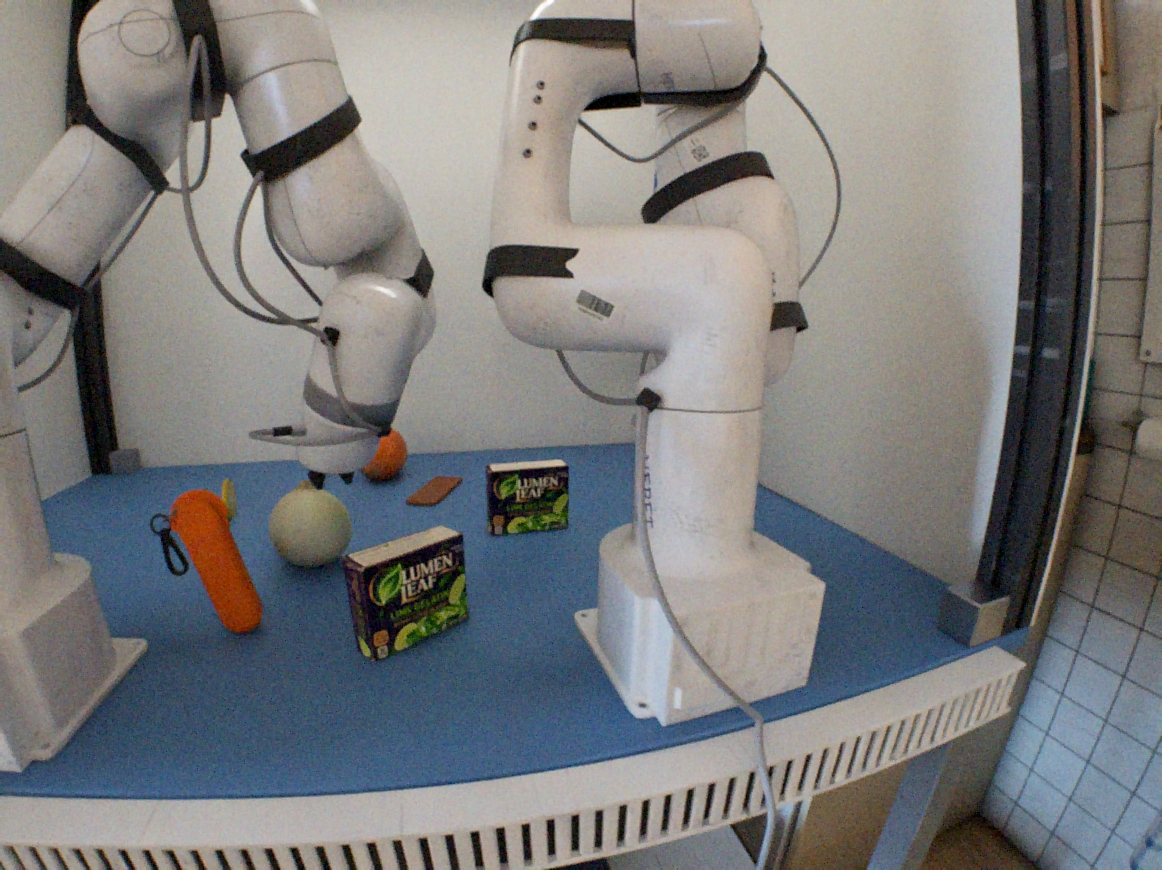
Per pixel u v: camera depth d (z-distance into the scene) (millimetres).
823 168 582
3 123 504
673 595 300
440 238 877
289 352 852
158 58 235
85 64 219
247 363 836
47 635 233
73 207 305
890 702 305
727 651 295
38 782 200
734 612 291
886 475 533
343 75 771
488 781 255
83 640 264
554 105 326
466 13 795
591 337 322
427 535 390
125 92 235
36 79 549
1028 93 295
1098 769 749
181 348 799
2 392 230
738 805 270
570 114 343
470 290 909
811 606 309
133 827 193
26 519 247
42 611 235
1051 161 297
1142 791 662
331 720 287
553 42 318
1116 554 758
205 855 196
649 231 304
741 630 294
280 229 327
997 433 399
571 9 314
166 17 230
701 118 394
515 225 310
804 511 660
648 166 937
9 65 493
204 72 253
